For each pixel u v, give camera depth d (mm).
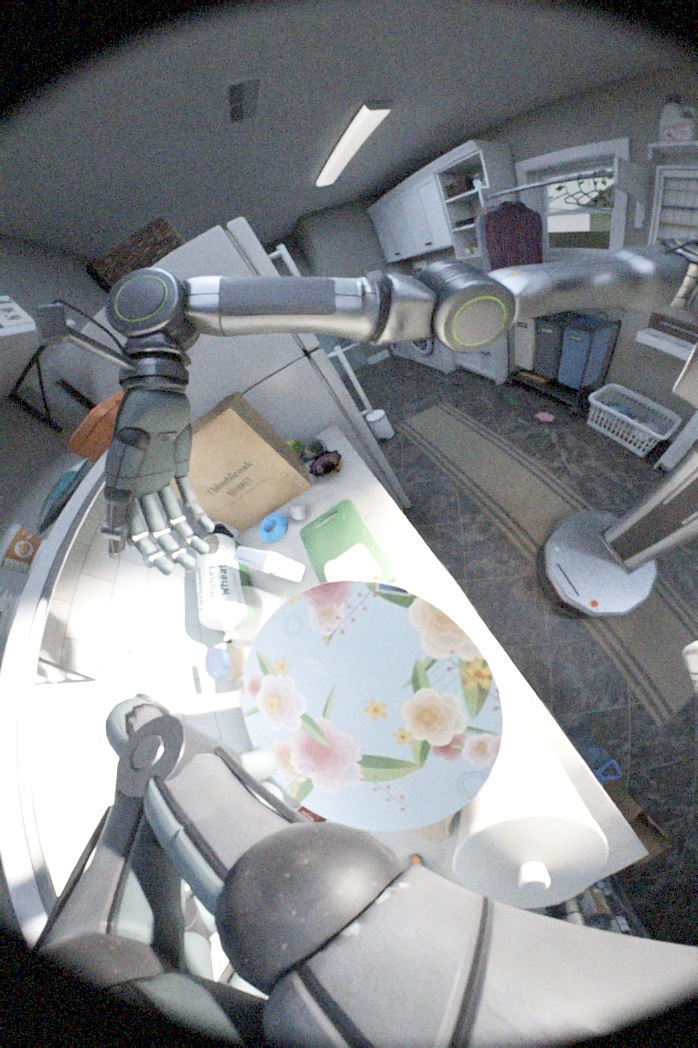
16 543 102
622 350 1172
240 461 517
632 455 1321
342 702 197
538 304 189
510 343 1751
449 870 134
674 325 718
